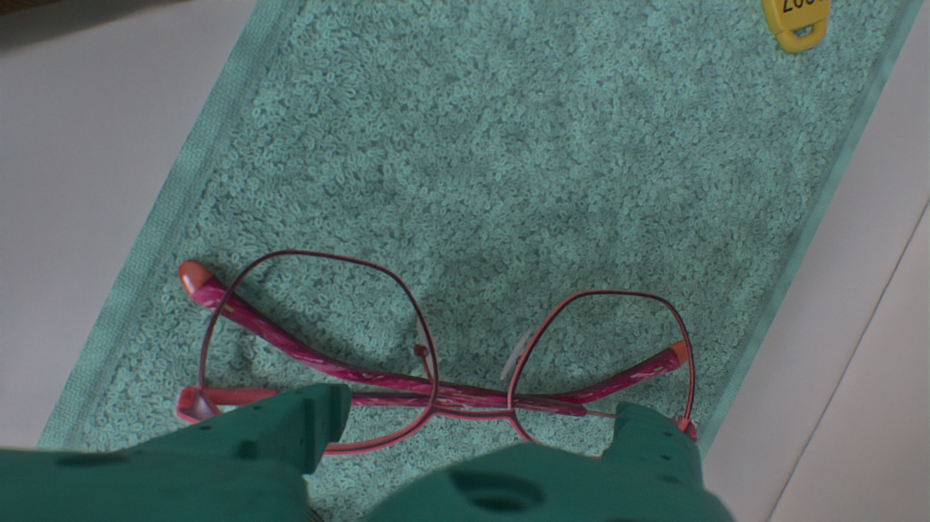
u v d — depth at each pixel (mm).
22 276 105
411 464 132
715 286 152
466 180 126
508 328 135
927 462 144
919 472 144
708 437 159
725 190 148
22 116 102
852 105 158
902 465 149
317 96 114
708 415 158
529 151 130
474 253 129
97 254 109
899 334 167
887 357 167
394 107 119
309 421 85
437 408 113
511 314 134
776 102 150
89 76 104
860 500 154
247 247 114
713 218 149
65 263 107
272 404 80
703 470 166
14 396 108
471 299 131
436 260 127
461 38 121
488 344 134
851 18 154
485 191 128
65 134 104
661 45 136
